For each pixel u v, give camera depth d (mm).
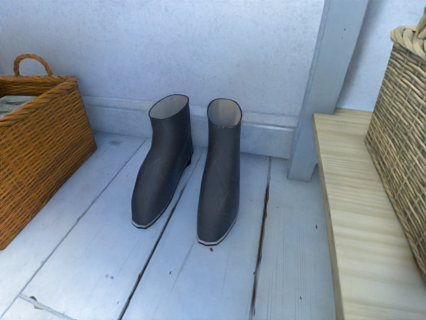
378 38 409
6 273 382
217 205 426
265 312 335
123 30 539
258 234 447
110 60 603
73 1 521
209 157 485
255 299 352
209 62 536
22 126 423
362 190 275
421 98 205
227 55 514
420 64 207
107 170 611
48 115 483
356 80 470
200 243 433
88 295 358
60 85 507
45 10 555
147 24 515
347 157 328
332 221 242
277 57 487
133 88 643
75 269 393
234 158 472
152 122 482
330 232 238
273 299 350
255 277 383
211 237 425
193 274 387
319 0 399
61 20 562
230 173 459
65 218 484
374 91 473
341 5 318
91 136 652
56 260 406
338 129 389
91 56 611
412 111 220
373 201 260
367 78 461
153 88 625
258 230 455
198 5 461
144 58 574
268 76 520
